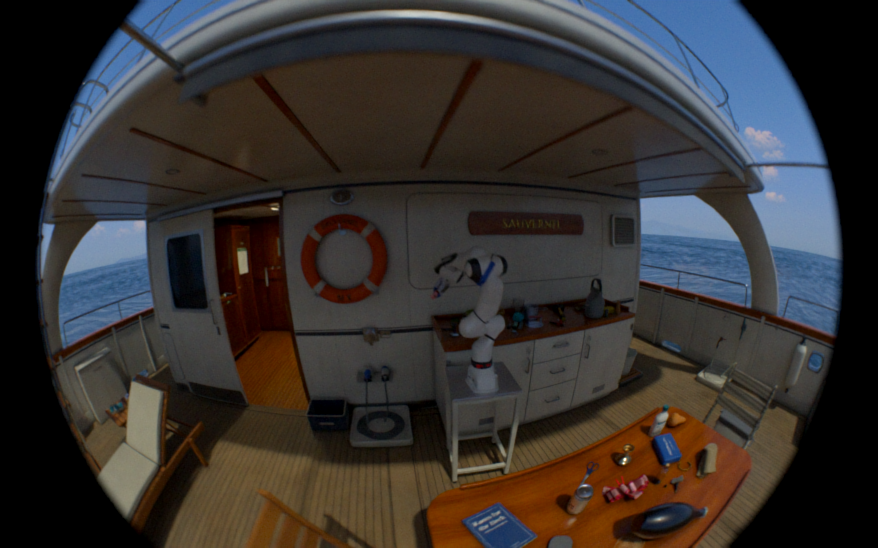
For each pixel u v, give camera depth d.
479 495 0.666
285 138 1.033
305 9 0.294
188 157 0.837
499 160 1.773
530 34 0.377
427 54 0.448
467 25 0.363
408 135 1.247
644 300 3.248
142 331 1.799
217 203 1.691
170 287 1.663
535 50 0.397
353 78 0.649
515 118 1.016
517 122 1.061
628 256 2.492
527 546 0.410
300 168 1.618
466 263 1.293
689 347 2.281
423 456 1.652
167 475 0.530
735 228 1.439
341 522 0.952
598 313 1.910
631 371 2.374
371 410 2.188
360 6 0.325
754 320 1.246
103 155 0.288
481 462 1.559
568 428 1.784
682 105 0.509
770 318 0.990
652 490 0.443
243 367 2.727
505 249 2.216
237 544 0.467
